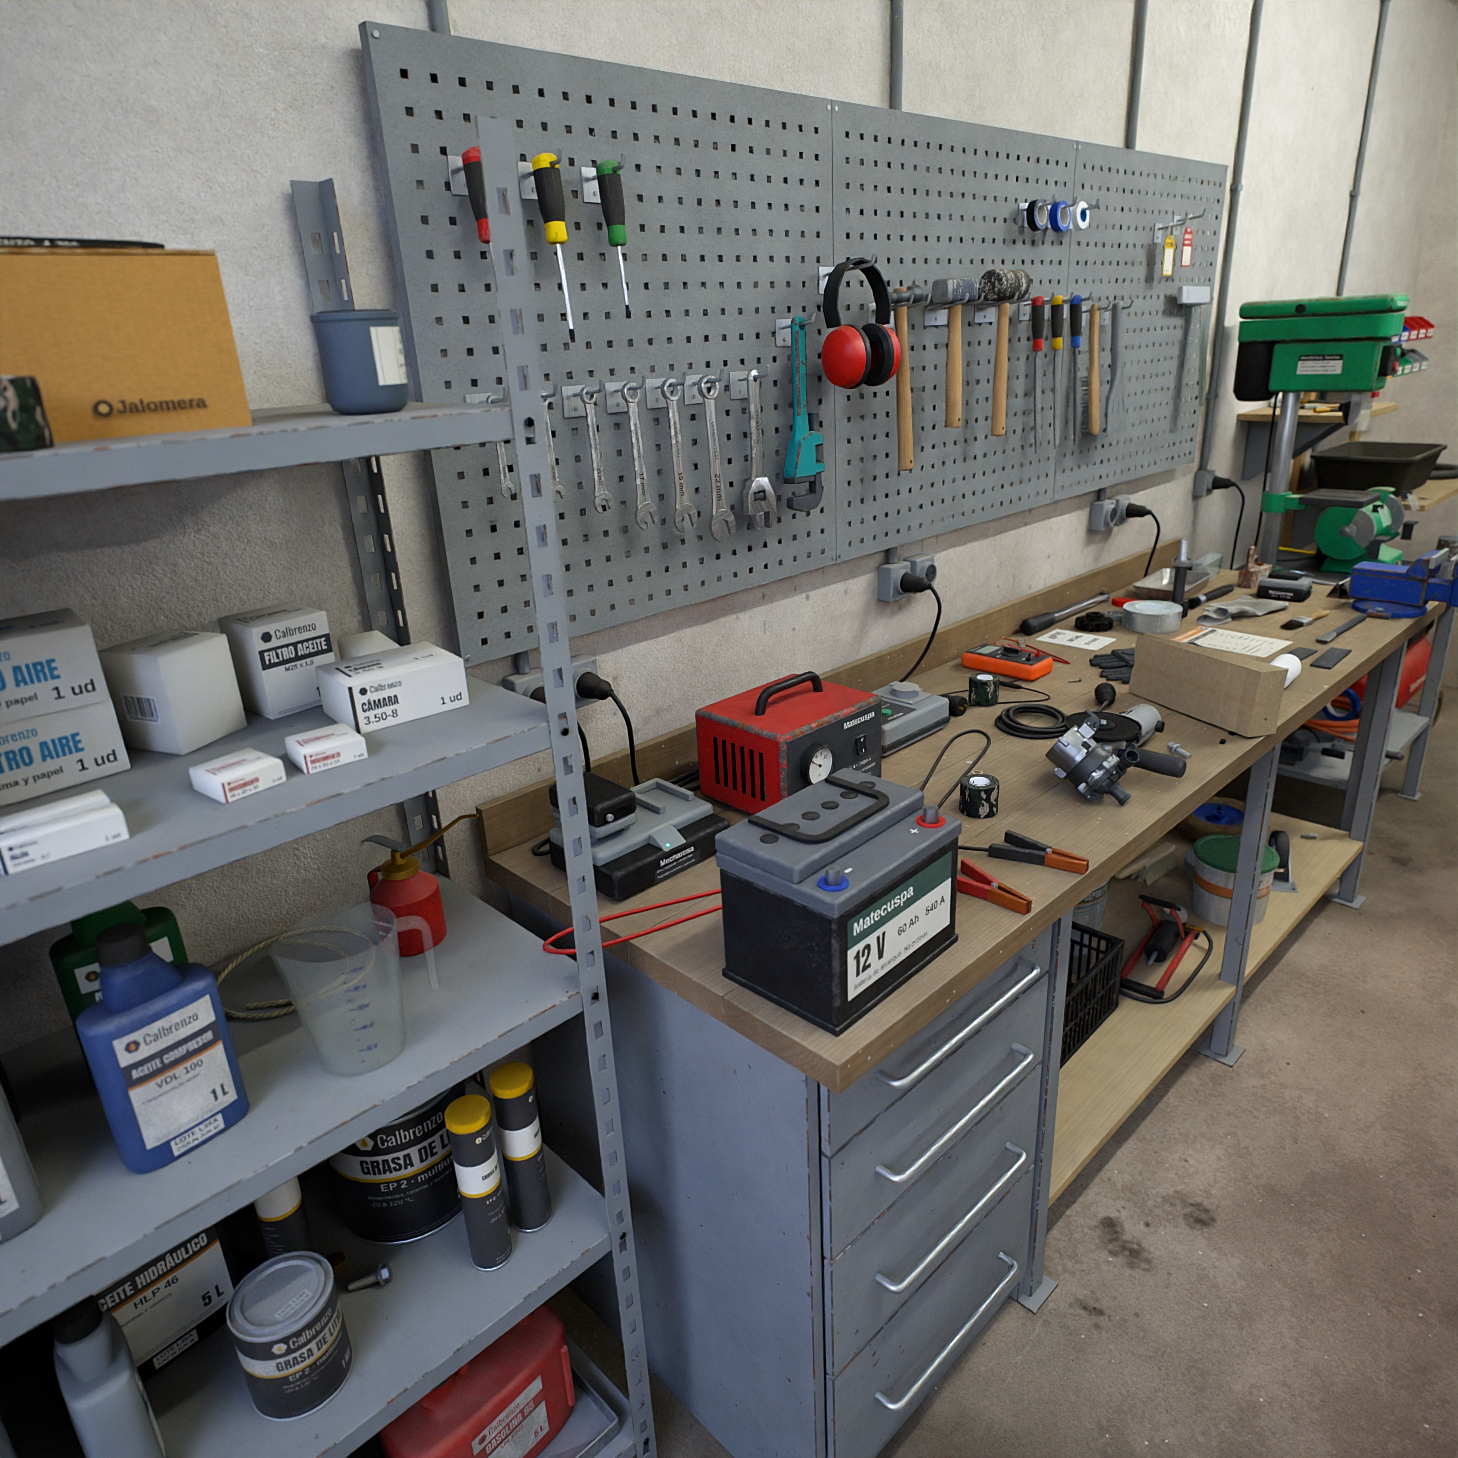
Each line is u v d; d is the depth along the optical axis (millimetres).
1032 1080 1569
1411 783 3481
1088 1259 1855
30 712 933
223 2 1076
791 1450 1421
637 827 1439
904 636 2203
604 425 1477
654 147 1430
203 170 1097
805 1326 1301
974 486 2178
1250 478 3321
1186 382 2781
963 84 1930
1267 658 2194
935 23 1839
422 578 1382
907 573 2068
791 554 1821
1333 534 3147
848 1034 1097
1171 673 1926
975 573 2344
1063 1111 1930
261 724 1110
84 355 798
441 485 1320
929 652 2214
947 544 2239
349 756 990
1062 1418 1591
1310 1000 2512
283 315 1185
